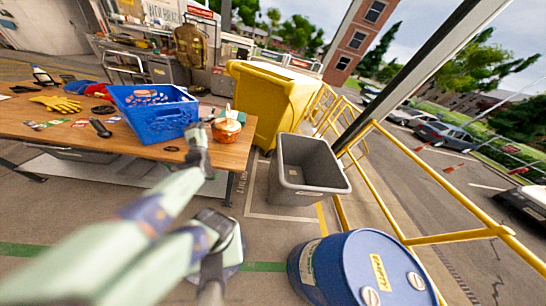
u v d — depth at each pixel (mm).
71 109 837
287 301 922
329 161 1388
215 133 848
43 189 1093
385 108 1395
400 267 662
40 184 1115
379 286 578
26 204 989
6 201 971
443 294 2024
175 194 259
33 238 862
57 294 95
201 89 3399
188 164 399
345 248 664
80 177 1047
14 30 2934
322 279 687
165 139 806
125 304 130
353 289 552
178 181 286
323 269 700
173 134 819
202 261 470
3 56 2735
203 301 222
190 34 2418
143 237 169
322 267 712
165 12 4187
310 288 773
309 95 1569
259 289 942
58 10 3118
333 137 5626
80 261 116
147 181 1162
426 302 565
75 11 3396
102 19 2729
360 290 554
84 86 981
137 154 703
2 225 869
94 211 1069
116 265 135
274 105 1499
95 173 1102
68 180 1197
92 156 1066
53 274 104
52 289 95
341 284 577
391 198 3559
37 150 1338
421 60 1119
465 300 2017
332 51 3082
